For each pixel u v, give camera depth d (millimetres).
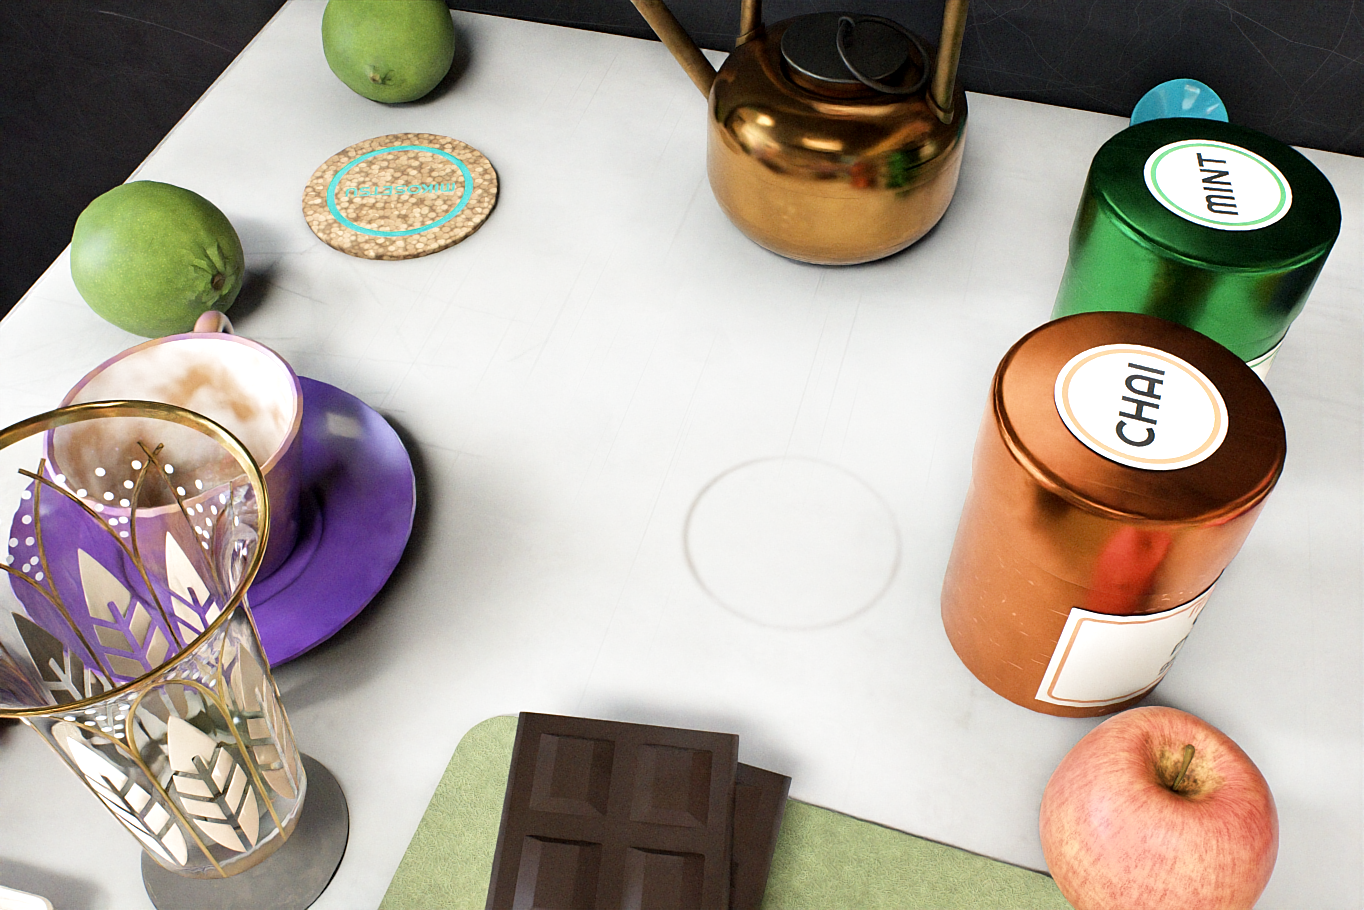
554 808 356
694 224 587
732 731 423
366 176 603
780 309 551
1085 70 632
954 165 533
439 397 518
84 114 848
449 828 397
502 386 522
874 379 525
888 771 413
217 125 636
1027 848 397
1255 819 342
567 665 439
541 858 344
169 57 791
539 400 517
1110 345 383
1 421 510
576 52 677
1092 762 359
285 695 431
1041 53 632
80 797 407
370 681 434
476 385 522
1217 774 354
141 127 842
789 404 516
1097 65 629
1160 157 442
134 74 809
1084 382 373
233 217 591
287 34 689
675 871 344
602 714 427
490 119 639
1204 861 337
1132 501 346
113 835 399
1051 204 597
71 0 778
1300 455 499
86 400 432
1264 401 370
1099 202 431
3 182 922
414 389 521
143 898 386
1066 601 379
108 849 396
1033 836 399
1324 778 411
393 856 395
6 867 392
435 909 380
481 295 557
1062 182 608
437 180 601
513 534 474
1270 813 347
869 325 545
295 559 461
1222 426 363
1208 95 609
